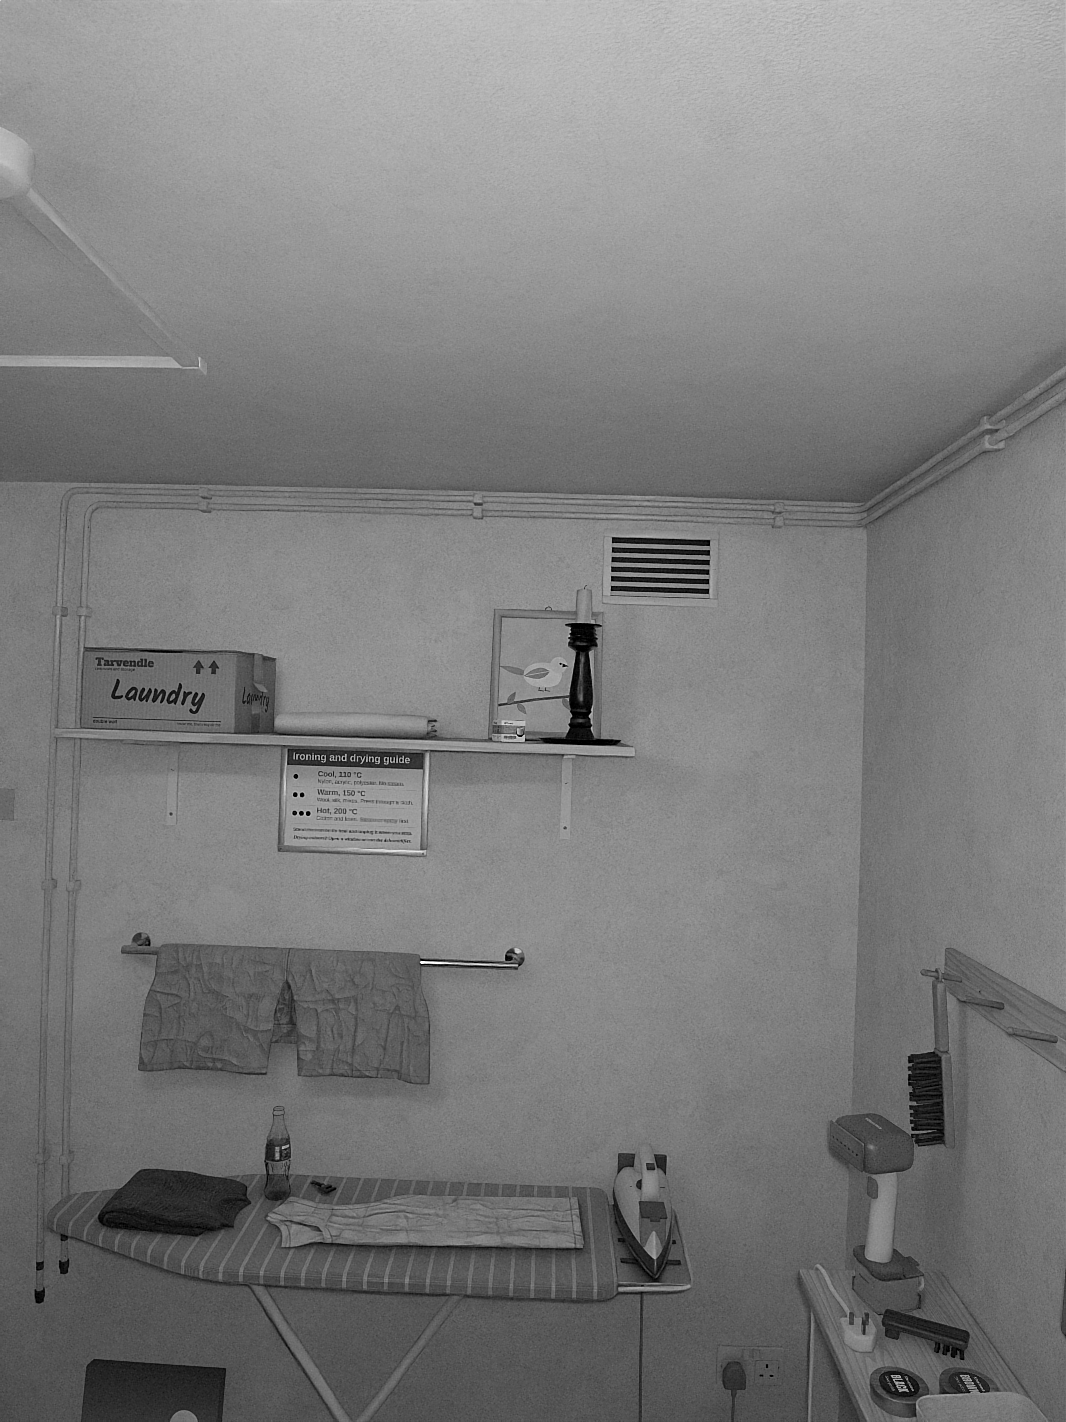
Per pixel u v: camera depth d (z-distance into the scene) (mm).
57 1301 2106
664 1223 1740
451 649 2130
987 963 1472
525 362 1353
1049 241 957
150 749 2134
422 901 2117
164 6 668
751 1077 2096
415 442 1768
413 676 2130
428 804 2122
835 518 2124
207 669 1865
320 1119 2108
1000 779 1453
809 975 2100
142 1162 2111
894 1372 1286
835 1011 2097
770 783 2112
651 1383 2082
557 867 2114
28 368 1374
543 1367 2086
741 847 2109
